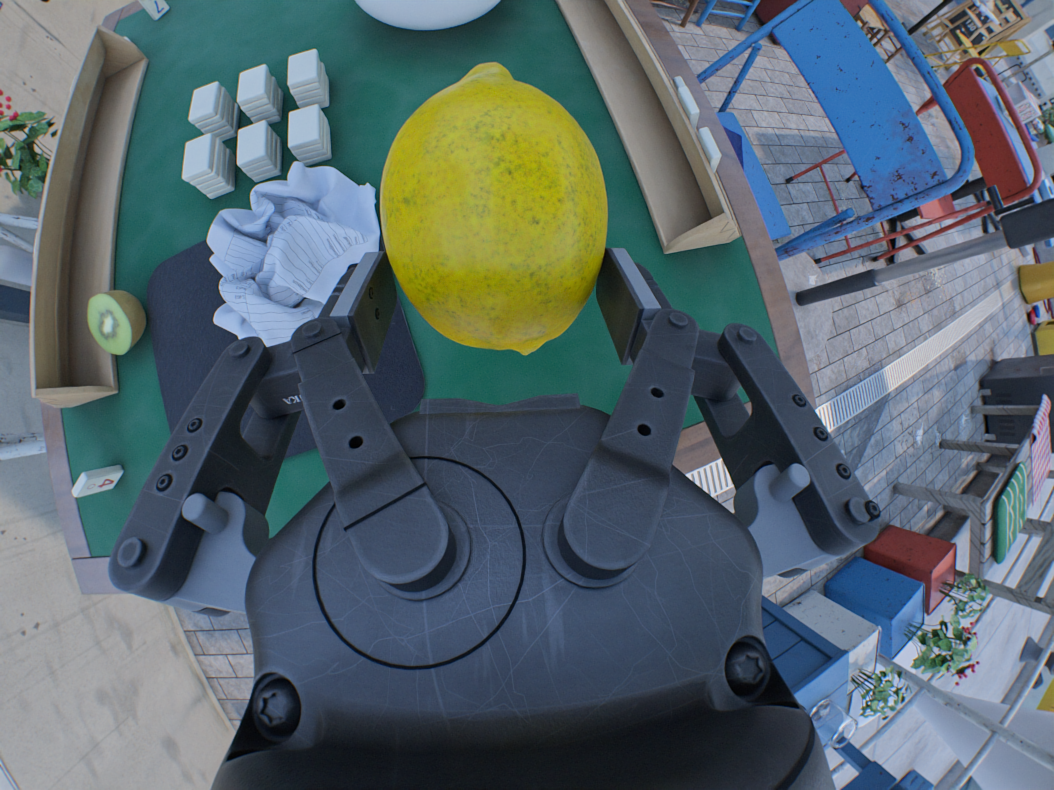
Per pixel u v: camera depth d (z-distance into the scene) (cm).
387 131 27.4
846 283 85.7
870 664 69.3
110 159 22.2
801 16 42.6
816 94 45.9
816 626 84.5
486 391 25.7
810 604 95.7
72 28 53.7
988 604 68.3
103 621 47.8
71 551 17.3
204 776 46.8
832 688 56.0
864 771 41.0
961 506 83.0
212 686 69.0
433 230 8.3
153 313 22.0
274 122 25.9
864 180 44.1
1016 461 80.2
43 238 15.5
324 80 25.8
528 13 31.6
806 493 5.2
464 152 7.7
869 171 43.1
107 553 18.3
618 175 29.7
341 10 28.7
